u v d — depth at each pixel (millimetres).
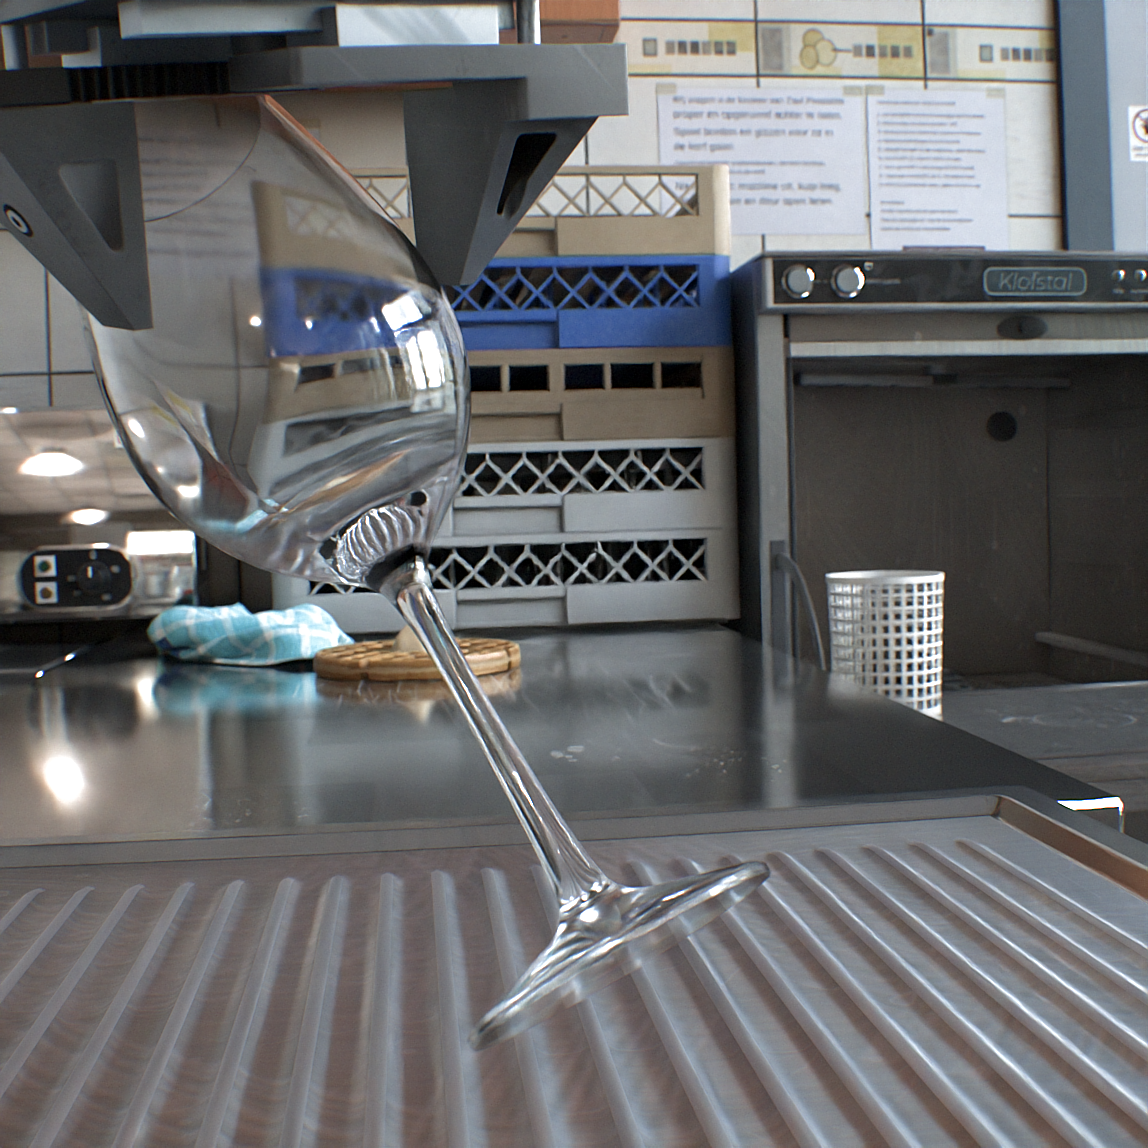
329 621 1505
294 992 440
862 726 938
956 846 591
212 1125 339
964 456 2164
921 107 2182
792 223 2168
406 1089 365
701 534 1634
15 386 2052
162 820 720
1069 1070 358
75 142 286
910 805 645
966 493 2167
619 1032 401
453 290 1831
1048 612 2191
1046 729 1355
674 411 1624
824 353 1592
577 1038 396
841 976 432
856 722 954
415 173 358
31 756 910
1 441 1583
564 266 1606
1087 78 2197
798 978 441
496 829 625
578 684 1181
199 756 898
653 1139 332
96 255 294
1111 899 508
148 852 607
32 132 280
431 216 357
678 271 1713
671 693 1114
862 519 2151
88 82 306
